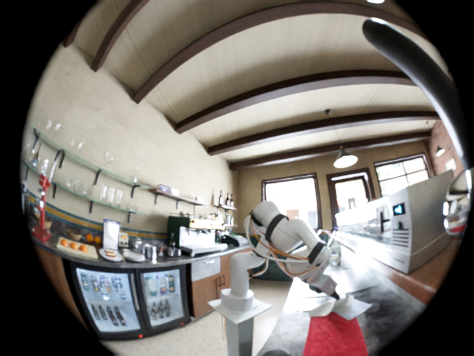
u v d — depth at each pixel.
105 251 0.544
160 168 1.610
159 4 0.357
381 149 2.218
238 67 1.164
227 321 0.391
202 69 1.157
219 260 1.520
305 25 0.661
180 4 0.436
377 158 2.226
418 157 1.613
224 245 1.732
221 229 1.888
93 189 0.766
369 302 0.204
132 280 0.531
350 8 0.277
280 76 1.247
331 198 2.484
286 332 0.211
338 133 2.069
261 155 2.932
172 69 0.977
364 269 0.522
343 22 0.496
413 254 0.117
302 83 1.163
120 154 1.102
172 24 0.613
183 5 0.455
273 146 2.592
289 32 0.763
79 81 0.445
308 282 0.275
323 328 0.181
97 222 0.734
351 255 0.878
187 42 0.836
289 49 0.934
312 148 2.567
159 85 1.253
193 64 1.085
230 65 1.139
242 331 0.338
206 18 0.635
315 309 0.298
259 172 3.429
